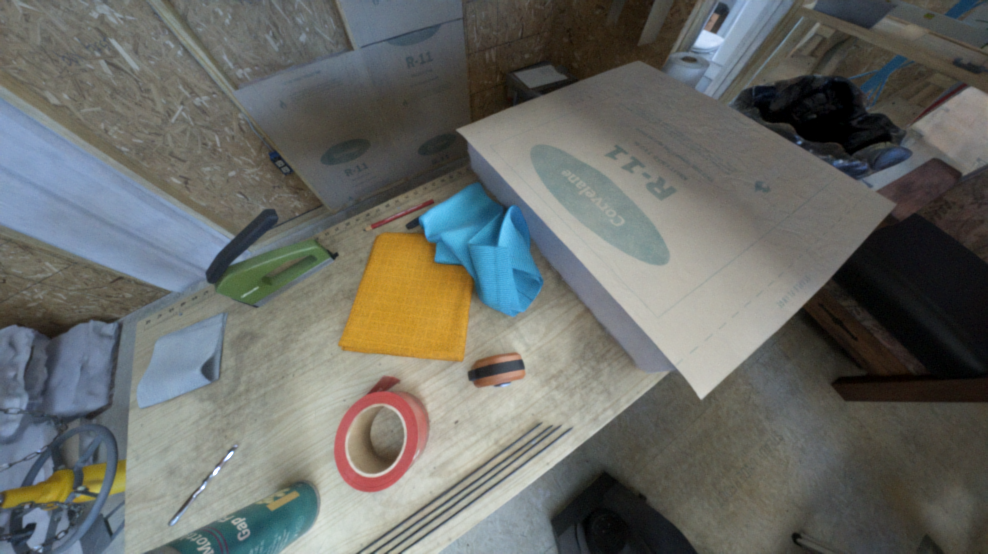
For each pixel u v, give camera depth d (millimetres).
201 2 732
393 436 326
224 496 300
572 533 722
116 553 842
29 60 613
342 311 412
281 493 264
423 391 350
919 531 764
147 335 407
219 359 377
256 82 941
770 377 1037
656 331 284
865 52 1731
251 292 389
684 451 936
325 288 433
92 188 866
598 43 1167
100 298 1171
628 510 740
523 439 318
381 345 366
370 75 1104
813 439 923
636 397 334
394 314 392
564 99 514
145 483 307
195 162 1055
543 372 354
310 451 321
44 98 682
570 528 728
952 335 661
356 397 350
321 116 1136
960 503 785
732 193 376
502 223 387
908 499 808
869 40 975
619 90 524
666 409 1006
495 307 380
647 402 1022
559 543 716
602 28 1115
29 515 755
